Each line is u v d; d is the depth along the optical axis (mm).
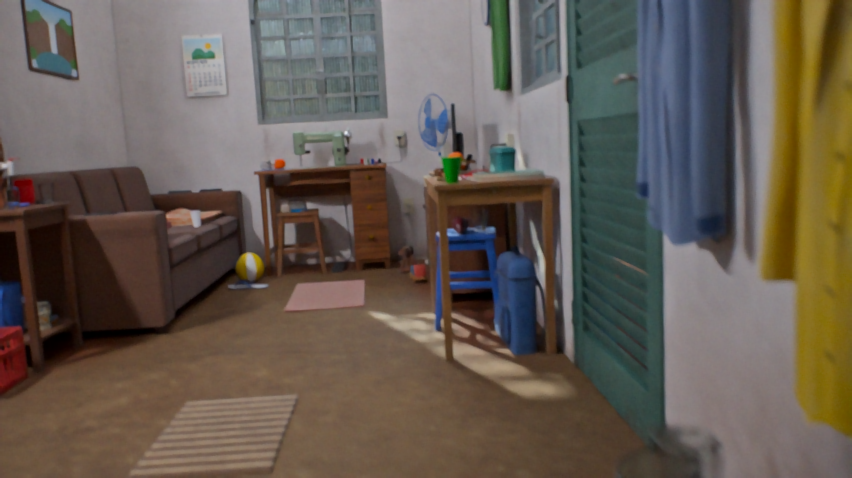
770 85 1225
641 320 2008
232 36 5312
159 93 5343
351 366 2869
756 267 1309
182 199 5243
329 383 2673
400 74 5401
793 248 1073
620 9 2034
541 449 2006
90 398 2648
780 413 1255
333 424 2270
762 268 1094
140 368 2997
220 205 5269
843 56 889
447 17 5362
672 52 1391
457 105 5449
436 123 5100
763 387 1309
